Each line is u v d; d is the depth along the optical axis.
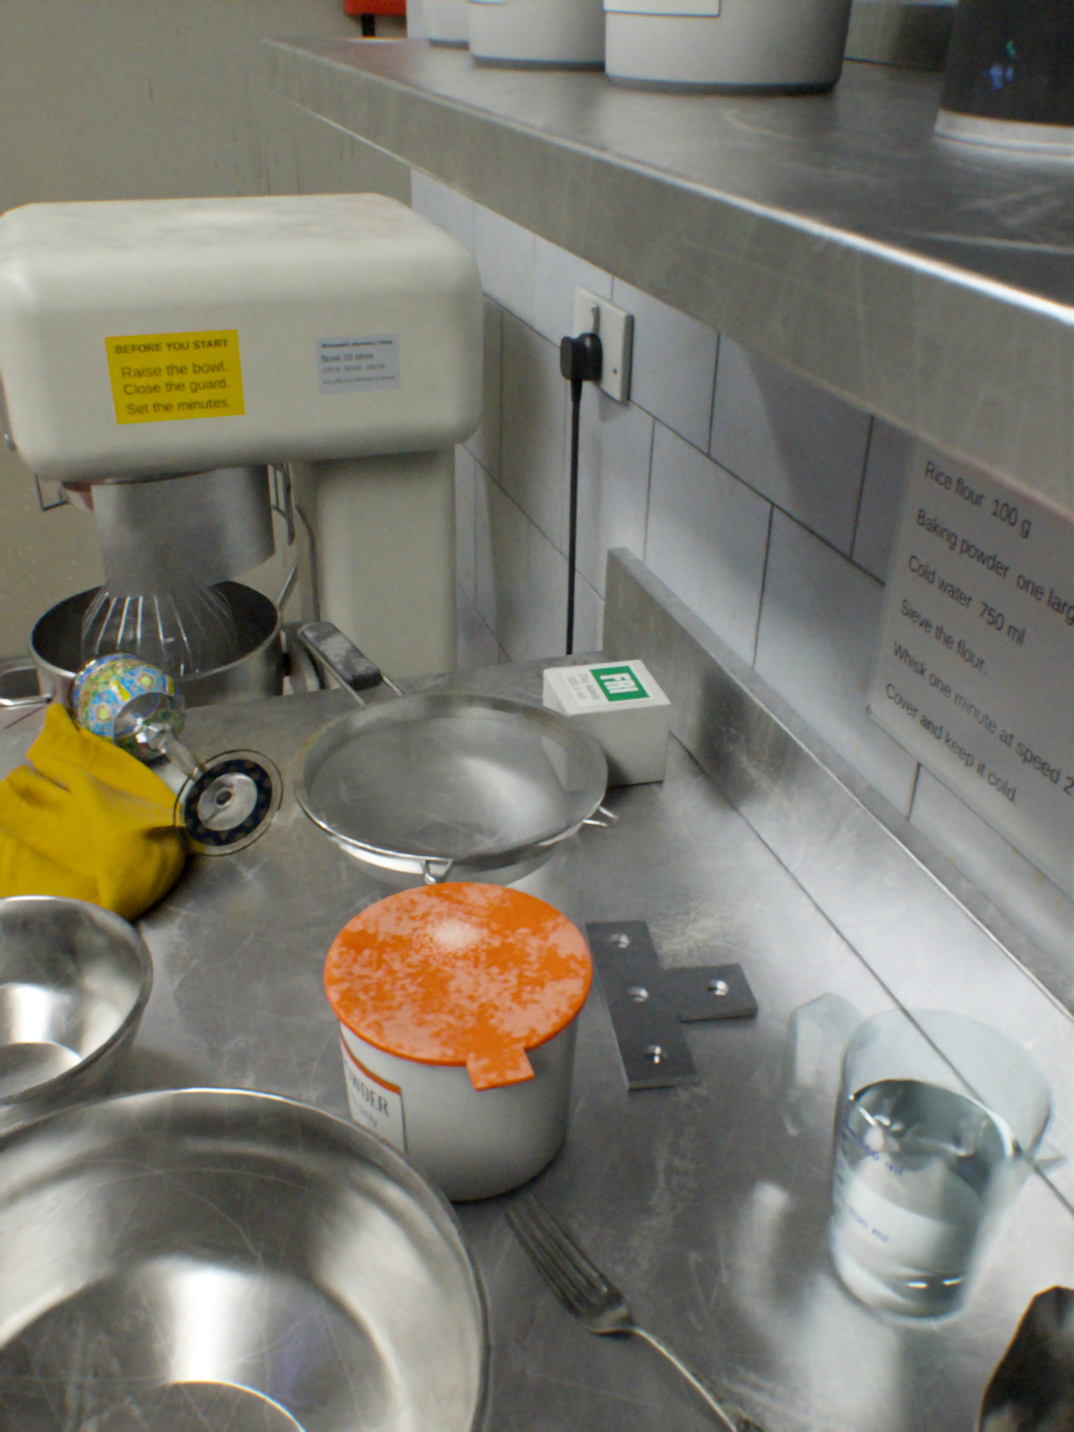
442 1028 0.607
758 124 0.396
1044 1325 0.461
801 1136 0.694
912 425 0.223
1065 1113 0.649
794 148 0.343
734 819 0.953
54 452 1.116
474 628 1.694
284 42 0.755
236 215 1.234
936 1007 0.747
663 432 1.042
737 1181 0.668
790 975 0.806
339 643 1.012
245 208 1.275
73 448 1.116
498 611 1.575
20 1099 0.610
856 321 0.235
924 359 0.217
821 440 0.817
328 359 1.149
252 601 1.492
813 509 0.838
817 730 0.875
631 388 1.090
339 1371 0.551
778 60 0.485
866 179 0.294
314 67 0.662
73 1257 0.565
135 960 0.714
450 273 1.154
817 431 0.820
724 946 0.829
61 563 2.796
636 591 1.087
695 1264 0.624
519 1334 0.591
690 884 0.884
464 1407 0.479
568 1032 0.631
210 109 2.468
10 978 0.748
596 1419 0.557
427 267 1.146
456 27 0.725
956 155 0.337
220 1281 0.578
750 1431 0.547
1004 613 0.661
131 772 0.950
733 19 0.476
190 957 0.810
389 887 0.875
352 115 0.596
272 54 0.773
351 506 1.293
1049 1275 0.623
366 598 1.348
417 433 1.215
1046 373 0.190
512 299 1.352
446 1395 0.498
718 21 0.476
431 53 0.687
